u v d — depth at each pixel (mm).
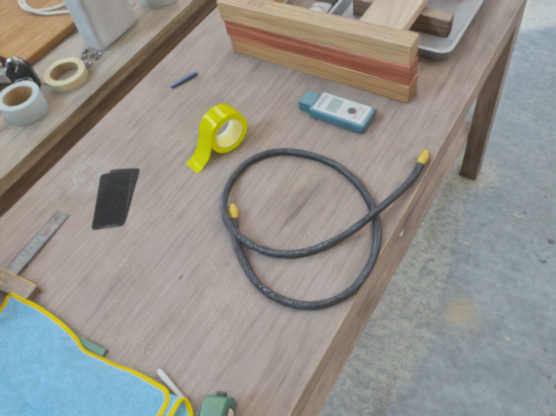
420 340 1604
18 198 1269
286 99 1153
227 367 818
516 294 1653
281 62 1213
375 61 1065
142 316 887
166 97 1204
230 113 1024
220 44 1295
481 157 1823
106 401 789
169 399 783
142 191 1048
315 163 1037
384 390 1531
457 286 1692
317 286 881
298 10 1110
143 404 785
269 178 1029
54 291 937
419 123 1066
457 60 1161
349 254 909
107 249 976
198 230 977
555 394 1470
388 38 1022
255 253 933
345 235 912
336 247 921
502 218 1819
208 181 1043
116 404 785
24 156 1192
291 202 989
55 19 1457
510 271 1701
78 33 1449
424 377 1539
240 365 818
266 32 1162
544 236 1759
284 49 1174
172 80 1237
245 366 816
